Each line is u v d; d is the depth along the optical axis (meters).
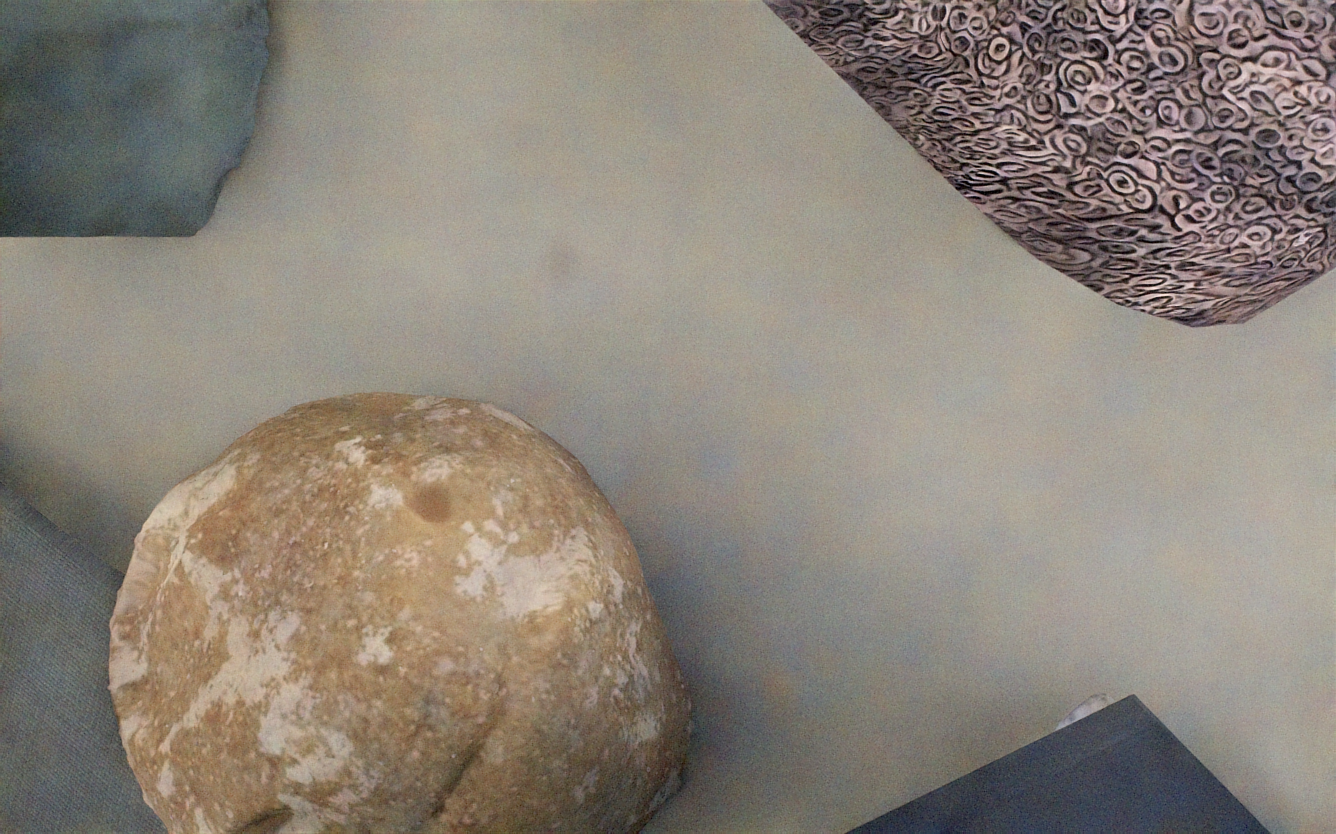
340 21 0.260
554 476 0.226
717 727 0.244
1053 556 0.222
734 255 0.237
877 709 0.234
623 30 0.241
